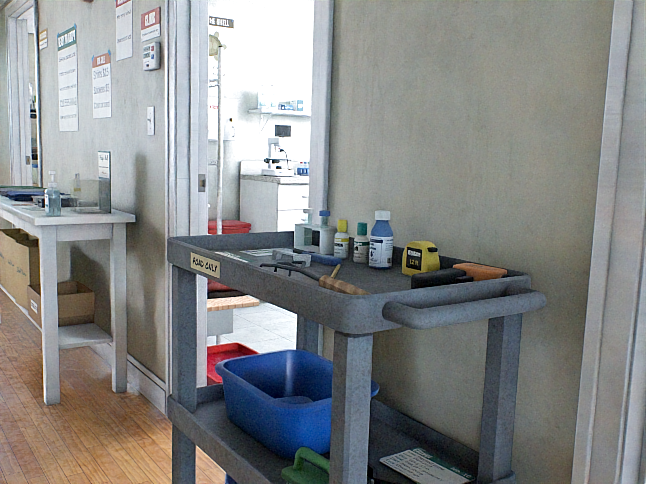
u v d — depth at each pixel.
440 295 0.982
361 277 1.236
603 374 1.068
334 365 0.946
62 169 3.954
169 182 2.546
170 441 2.471
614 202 1.036
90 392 2.936
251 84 5.043
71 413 2.700
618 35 1.008
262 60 5.069
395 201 1.481
